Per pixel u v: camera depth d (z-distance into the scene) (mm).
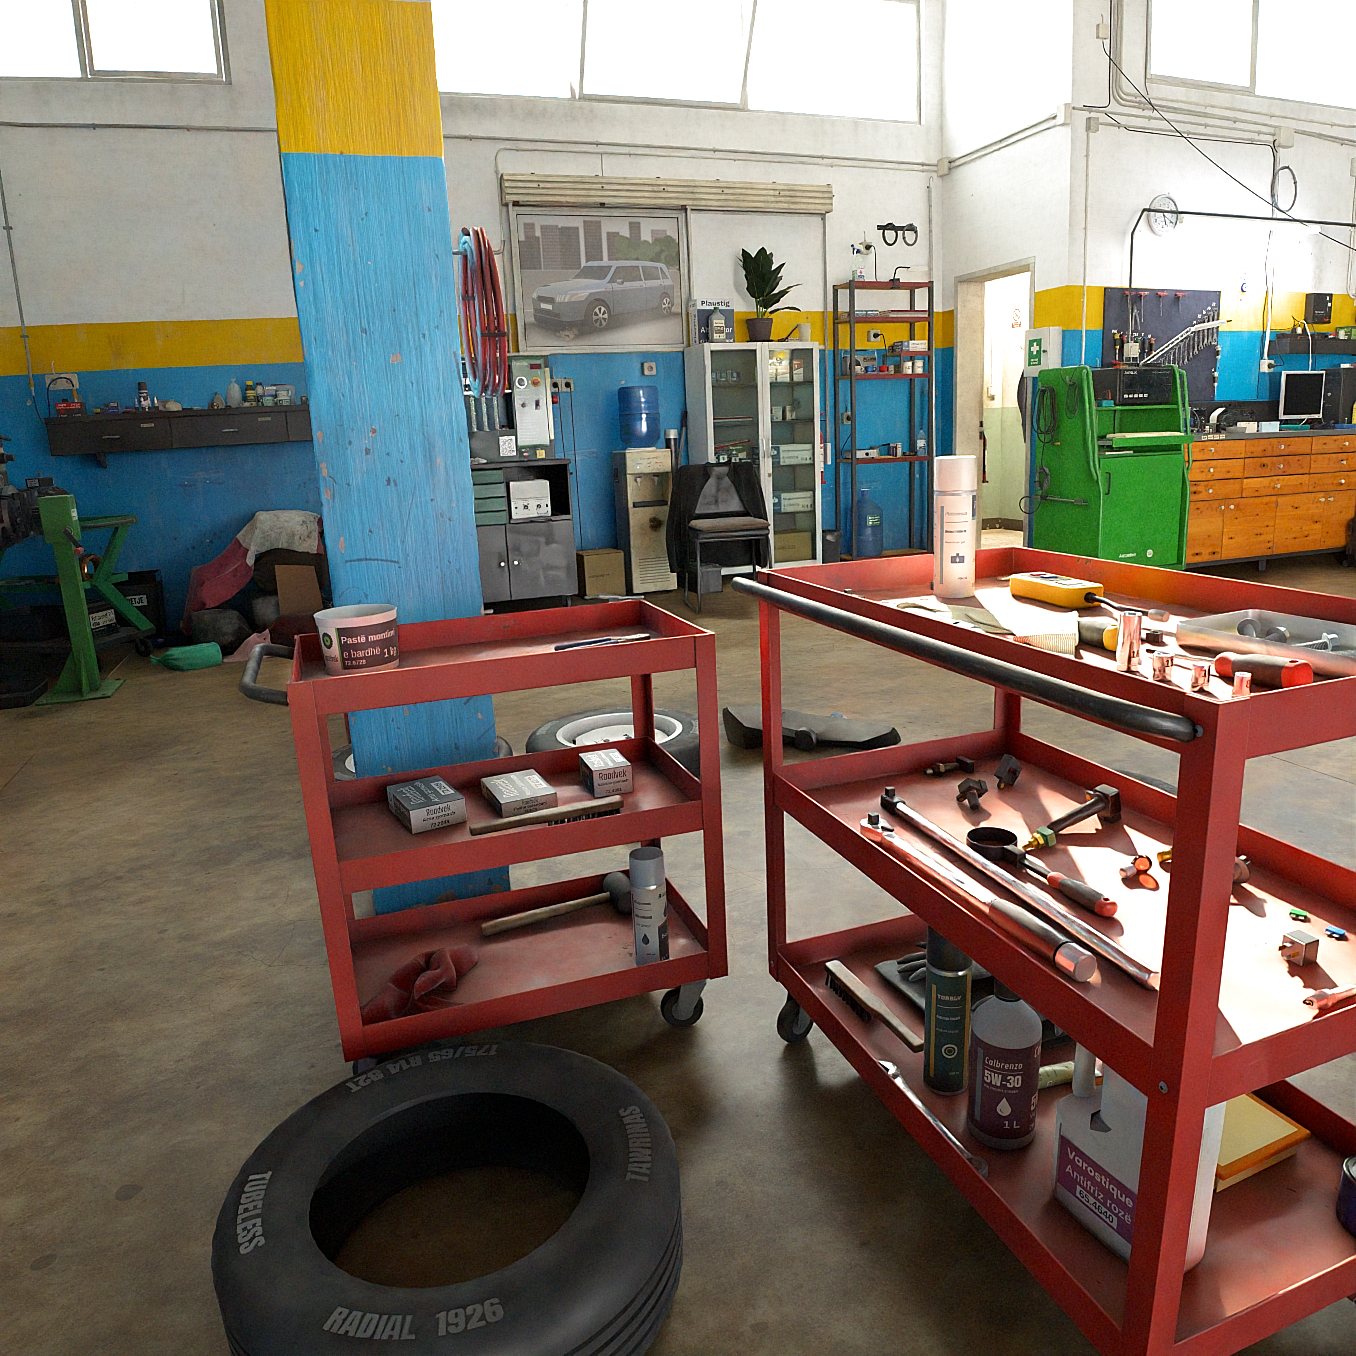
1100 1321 985
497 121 6120
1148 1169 891
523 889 2012
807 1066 1672
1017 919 1159
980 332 7344
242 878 2511
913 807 1595
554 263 6406
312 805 1448
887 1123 1522
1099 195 6091
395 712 2031
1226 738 770
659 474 6564
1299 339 6645
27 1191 1435
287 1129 1310
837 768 1707
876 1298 1208
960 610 1397
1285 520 6332
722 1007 1859
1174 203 6259
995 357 9152
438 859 1535
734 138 6637
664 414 6887
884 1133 1501
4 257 5398
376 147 1797
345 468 1899
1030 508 6767
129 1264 1297
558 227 6365
